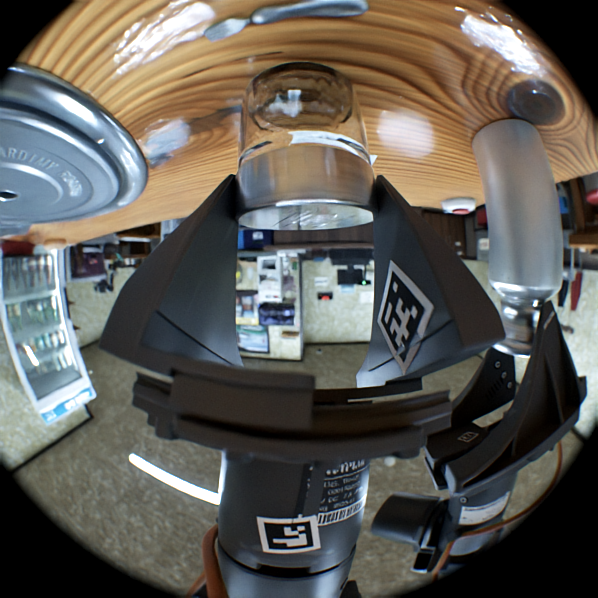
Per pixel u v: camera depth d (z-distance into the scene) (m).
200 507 0.616
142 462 0.848
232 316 0.094
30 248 0.229
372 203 0.067
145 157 0.120
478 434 0.061
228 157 0.151
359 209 0.065
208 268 0.068
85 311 2.806
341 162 0.058
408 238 0.057
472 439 0.060
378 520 0.061
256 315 3.168
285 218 0.082
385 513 0.065
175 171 0.160
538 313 0.052
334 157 0.057
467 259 2.736
